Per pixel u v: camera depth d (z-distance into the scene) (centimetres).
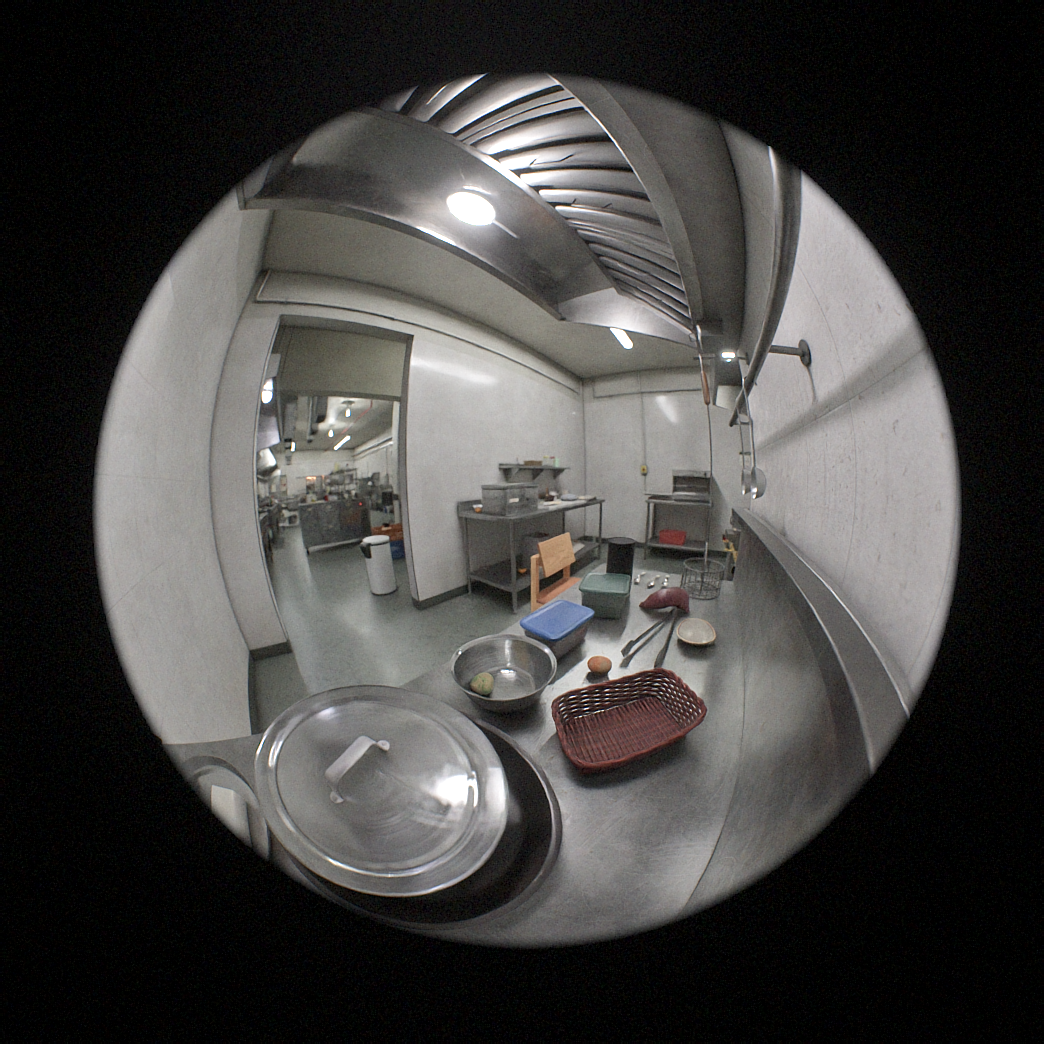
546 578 303.6
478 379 254.0
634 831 11.4
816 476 23.2
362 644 153.2
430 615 211.7
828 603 11.2
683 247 29.3
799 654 15.9
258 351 81.7
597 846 10.2
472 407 252.4
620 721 34.1
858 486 10.9
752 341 46.5
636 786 19.6
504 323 250.1
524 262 84.3
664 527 382.8
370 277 127.3
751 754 14.0
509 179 30.8
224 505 81.9
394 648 156.7
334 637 152.5
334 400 511.8
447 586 243.4
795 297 13.2
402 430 202.6
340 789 8.6
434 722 22.3
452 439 237.5
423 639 173.7
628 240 43.9
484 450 271.2
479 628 195.8
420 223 47.1
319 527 365.9
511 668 52.0
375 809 8.1
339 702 21.1
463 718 23.3
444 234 56.6
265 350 86.4
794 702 11.8
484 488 229.6
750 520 55.5
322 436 884.1
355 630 169.5
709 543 336.4
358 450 1288.4
